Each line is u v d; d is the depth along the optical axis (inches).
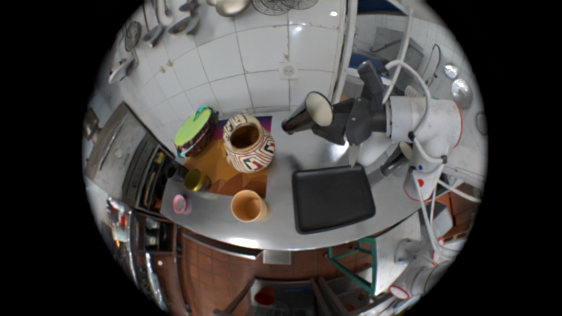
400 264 5.14
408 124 3.88
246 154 11.17
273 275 28.32
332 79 18.01
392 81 14.68
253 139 16.66
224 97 20.92
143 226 13.20
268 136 13.02
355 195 12.36
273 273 28.98
